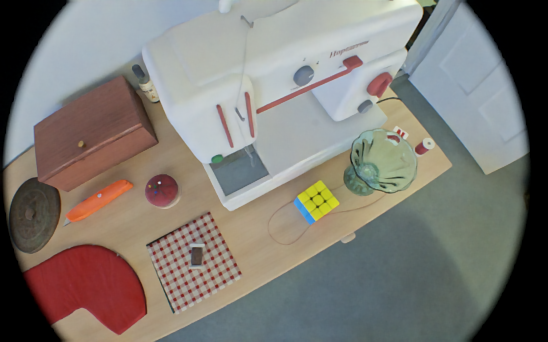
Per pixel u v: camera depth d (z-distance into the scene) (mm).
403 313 1021
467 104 1170
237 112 226
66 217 442
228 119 239
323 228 442
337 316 1027
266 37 226
